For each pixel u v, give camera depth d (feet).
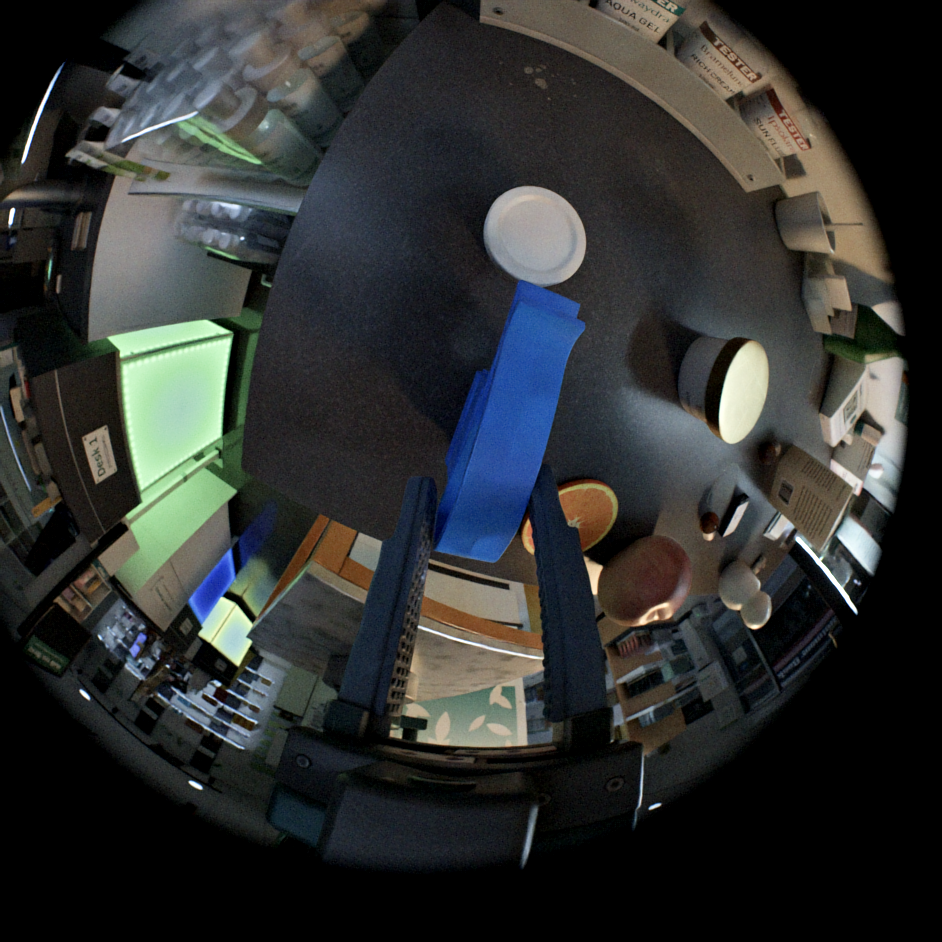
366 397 0.528
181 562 3.011
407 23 0.381
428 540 0.332
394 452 0.556
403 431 0.540
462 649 0.763
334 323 0.493
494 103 0.332
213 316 2.824
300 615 0.806
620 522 0.557
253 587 6.041
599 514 0.532
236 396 4.059
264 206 0.790
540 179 0.376
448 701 2.114
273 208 0.790
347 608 0.729
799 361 0.330
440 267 0.446
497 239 0.335
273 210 0.840
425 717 1.826
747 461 0.463
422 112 0.354
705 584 0.642
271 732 5.094
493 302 0.454
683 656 2.641
